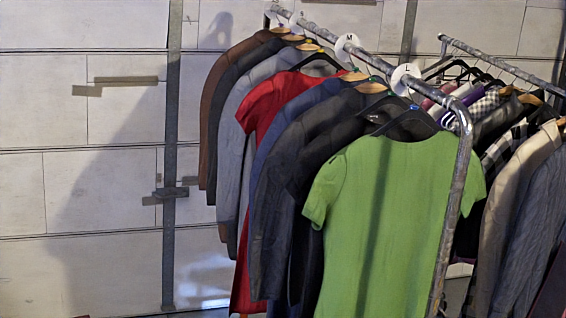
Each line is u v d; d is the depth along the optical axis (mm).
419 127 1850
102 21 2891
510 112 2495
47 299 3295
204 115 2657
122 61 2988
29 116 2931
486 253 2302
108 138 3097
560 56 3831
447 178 1792
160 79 3081
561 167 2124
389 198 1753
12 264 3164
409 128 1837
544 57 3793
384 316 1906
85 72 2947
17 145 2958
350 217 1728
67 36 2863
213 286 3601
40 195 3087
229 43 3127
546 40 3754
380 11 3328
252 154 2375
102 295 3392
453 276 4190
